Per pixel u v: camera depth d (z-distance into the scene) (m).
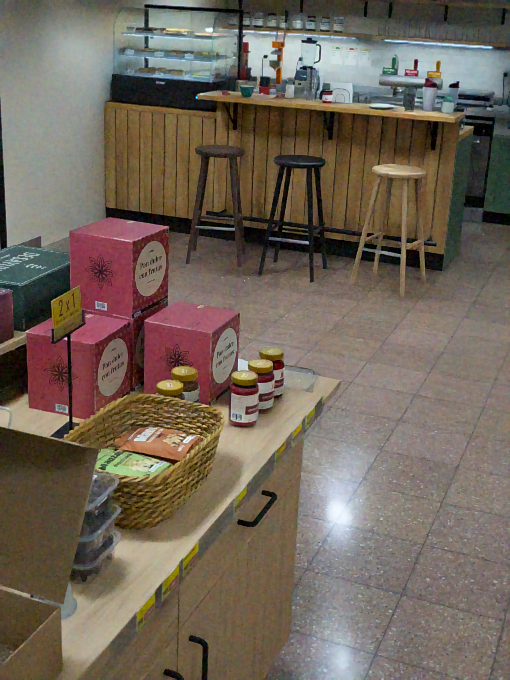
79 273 2.300
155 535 1.741
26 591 1.373
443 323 5.424
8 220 6.152
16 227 6.246
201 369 2.252
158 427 2.044
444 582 3.033
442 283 6.176
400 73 8.338
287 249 6.798
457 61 8.130
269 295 5.766
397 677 2.601
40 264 2.372
